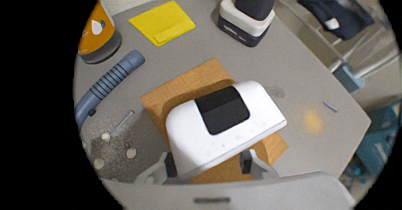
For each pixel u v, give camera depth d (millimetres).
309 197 86
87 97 151
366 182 848
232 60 246
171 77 211
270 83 242
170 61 221
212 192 87
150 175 103
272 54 271
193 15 273
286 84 248
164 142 173
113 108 175
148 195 78
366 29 728
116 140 161
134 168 153
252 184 96
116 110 175
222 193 87
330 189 91
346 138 228
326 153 210
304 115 230
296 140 210
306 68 274
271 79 246
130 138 166
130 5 249
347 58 907
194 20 268
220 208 77
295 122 222
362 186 858
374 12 556
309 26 368
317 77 271
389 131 590
